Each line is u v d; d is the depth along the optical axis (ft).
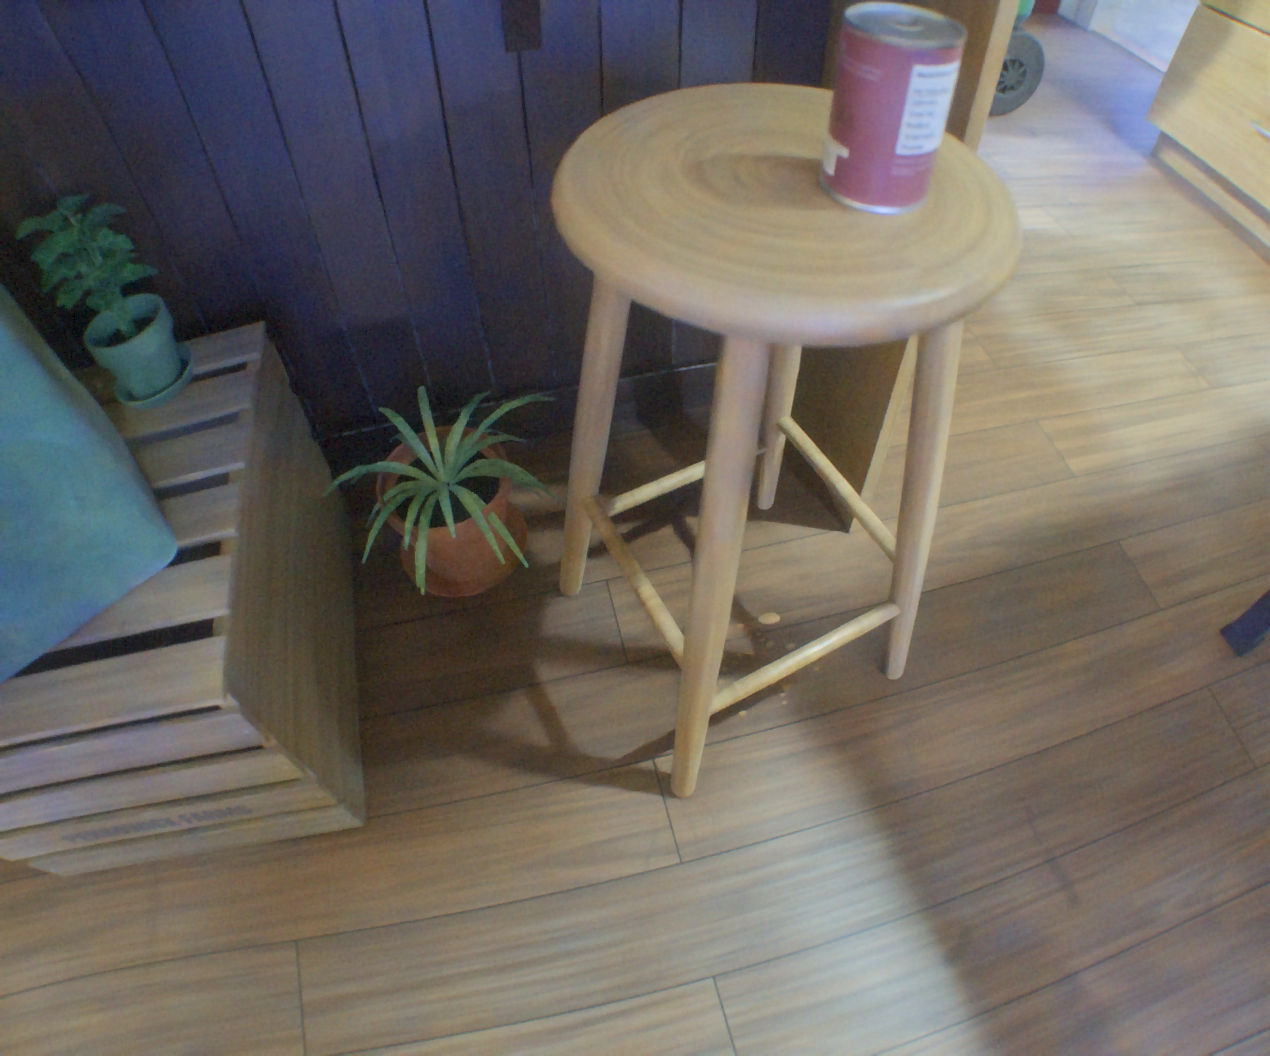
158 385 2.332
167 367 2.325
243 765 2.067
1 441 1.458
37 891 2.463
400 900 2.557
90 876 2.509
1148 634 3.233
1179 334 4.562
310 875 2.587
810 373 3.601
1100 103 6.871
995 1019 2.325
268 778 2.173
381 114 2.422
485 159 2.681
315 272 2.834
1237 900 2.522
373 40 2.209
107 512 1.742
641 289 1.389
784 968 2.454
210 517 2.088
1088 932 2.486
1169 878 2.587
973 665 3.152
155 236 2.478
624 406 3.860
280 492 2.551
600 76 2.540
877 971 2.441
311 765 2.290
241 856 2.607
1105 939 2.467
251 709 1.925
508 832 2.727
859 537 3.539
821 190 1.571
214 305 2.790
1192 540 3.554
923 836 2.728
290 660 2.327
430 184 2.696
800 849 2.707
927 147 1.408
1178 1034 2.262
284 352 3.082
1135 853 2.652
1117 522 3.614
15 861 2.523
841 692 3.082
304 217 2.635
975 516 3.621
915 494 2.225
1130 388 4.215
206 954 2.382
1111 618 3.285
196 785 2.102
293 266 2.780
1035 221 5.292
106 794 2.014
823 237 1.455
